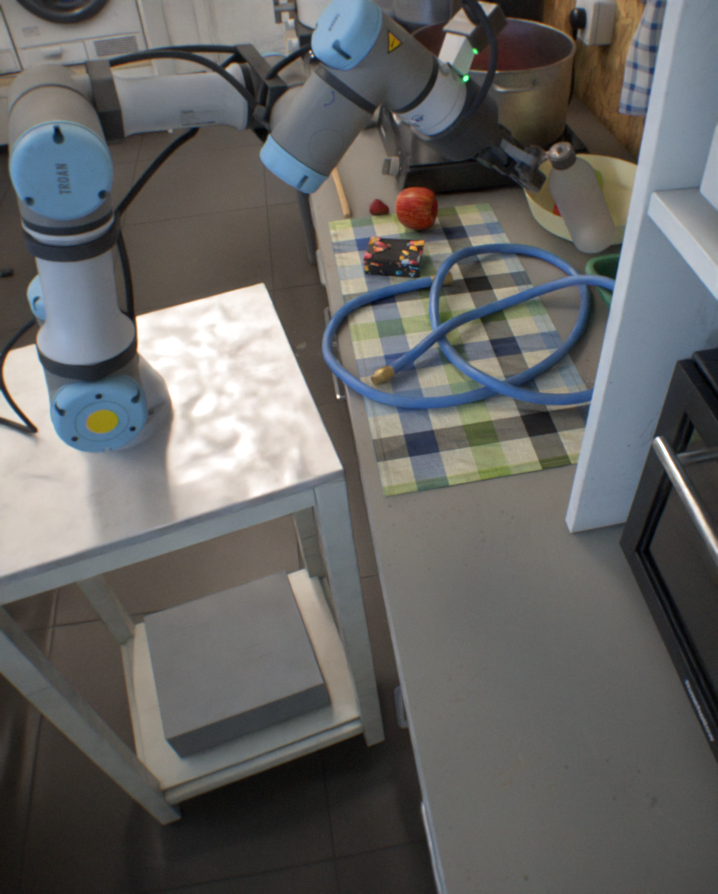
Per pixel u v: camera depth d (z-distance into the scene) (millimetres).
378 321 1010
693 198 469
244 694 1281
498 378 924
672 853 533
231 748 1305
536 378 923
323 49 567
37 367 955
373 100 599
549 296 1046
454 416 878
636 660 652
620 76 1359
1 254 2807
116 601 1406
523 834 548
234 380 928
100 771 1408
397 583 718
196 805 1363
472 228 1177
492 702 628
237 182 3156
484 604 699
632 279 528
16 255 2797
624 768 583
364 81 583
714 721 560
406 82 600
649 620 681
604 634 672
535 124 1198
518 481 807
